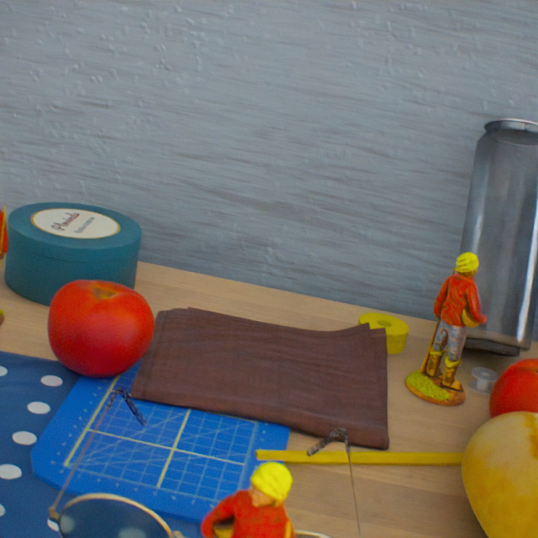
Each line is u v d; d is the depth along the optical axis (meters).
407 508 0.509
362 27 0.741
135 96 0.781
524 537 0.441
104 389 0.570
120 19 0.762
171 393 0.564
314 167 0.783
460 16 0.729
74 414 0.536
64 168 0.809
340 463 0.540
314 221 0.797
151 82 0.776
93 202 0.815
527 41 0.728
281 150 0.781
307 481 0.519
